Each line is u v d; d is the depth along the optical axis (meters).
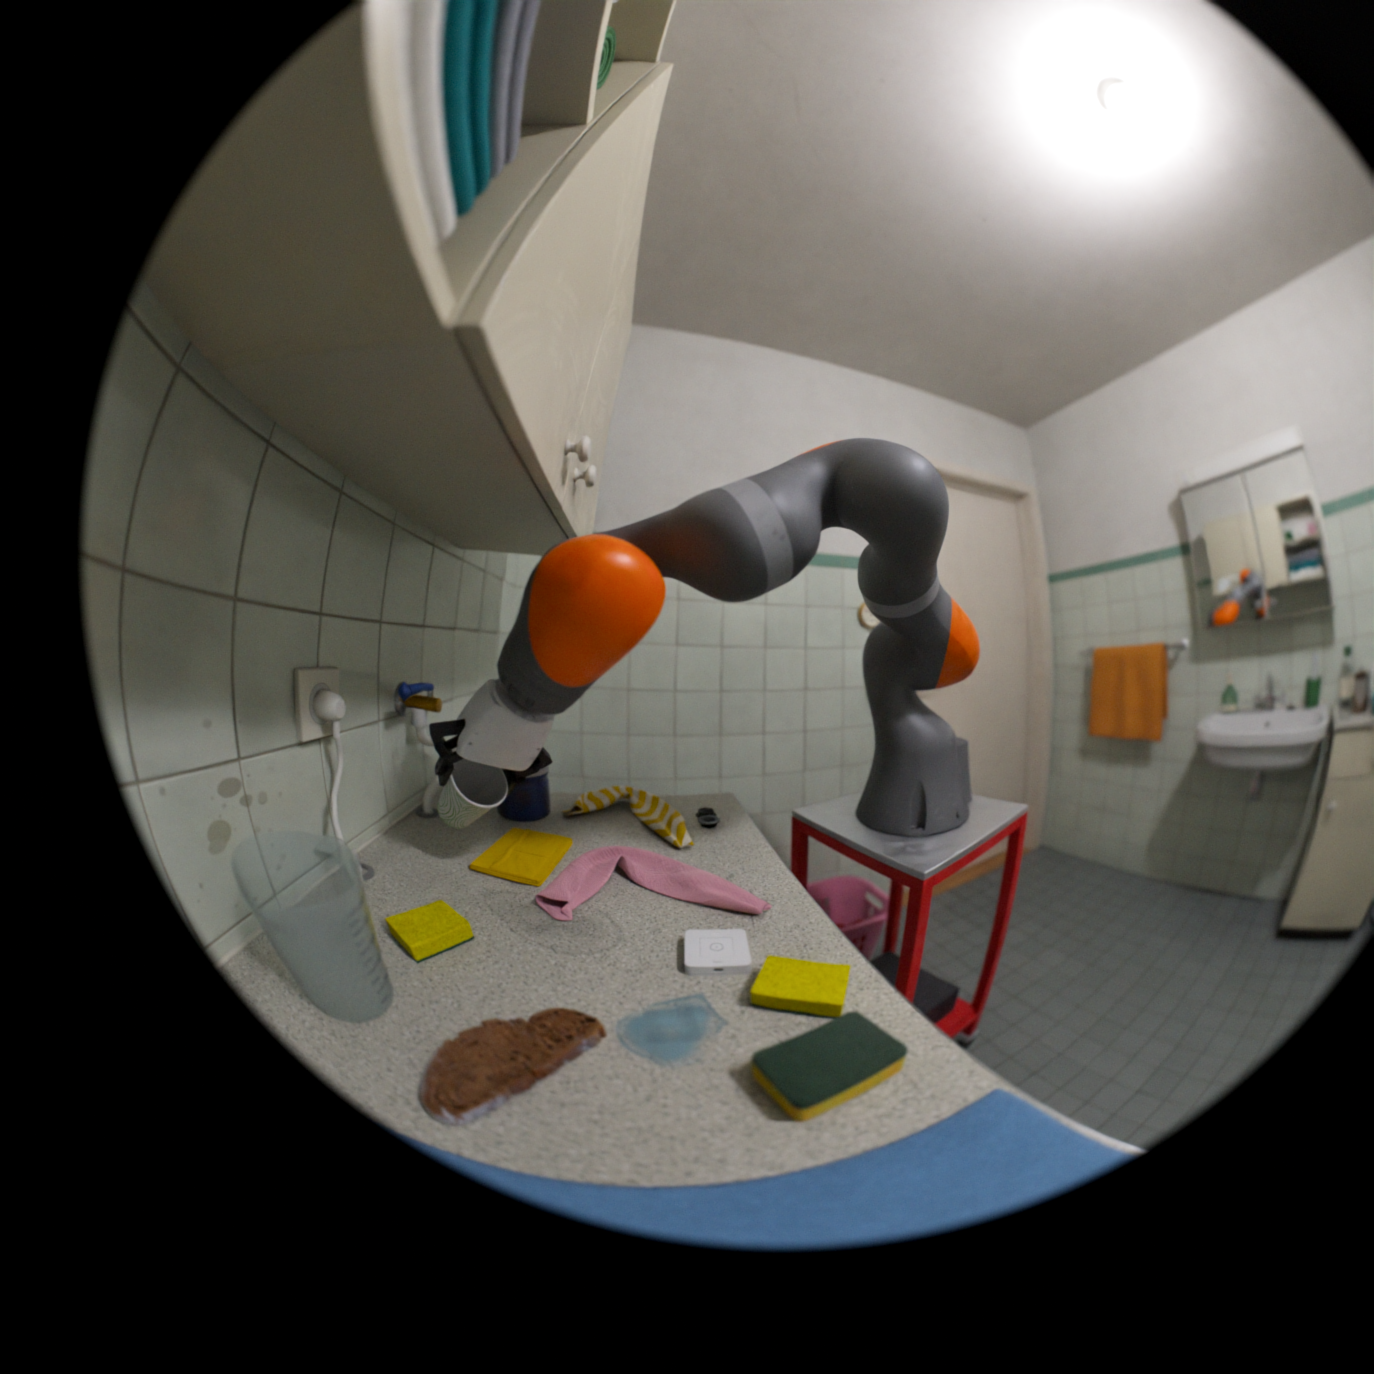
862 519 0.520
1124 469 1.599
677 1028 0.179
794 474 0.494
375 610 0.414
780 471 0.492
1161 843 1.057
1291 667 0.726
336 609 0.321
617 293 0.603
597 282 0.431
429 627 0.594
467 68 0.062
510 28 0.060
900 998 0.218
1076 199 0.765
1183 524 1.293
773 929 0.343
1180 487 1.194
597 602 0.341
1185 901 0.745
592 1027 0.152
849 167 0.837
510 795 0.526
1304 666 0.667
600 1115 0.068
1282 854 0.469
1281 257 0.485
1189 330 1.110
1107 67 0.288
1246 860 0.622
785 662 1.434
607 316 0.571
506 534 0.613
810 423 1.685
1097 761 1.537
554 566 0.349
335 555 0.319
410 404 0.226
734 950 0.288
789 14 0.373
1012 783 1.802
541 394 0.322
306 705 0.234
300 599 0.251
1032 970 0.772
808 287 1.339
